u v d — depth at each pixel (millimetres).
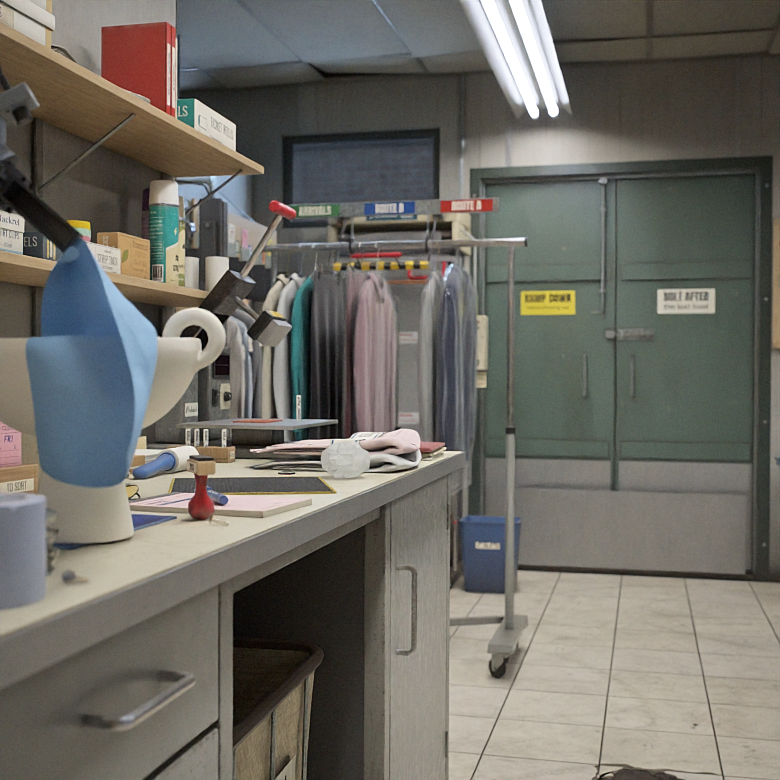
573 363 5900
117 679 933
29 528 812
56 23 2150
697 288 5739
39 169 2077
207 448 2160
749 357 5679
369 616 1906
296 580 1939
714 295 5718
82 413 996
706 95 5644
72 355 1005
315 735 1933
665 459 5787
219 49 5505
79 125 2129
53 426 1004
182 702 1065
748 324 5679
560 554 5861
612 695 3585
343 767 1921
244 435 2375
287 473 1905
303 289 3975
